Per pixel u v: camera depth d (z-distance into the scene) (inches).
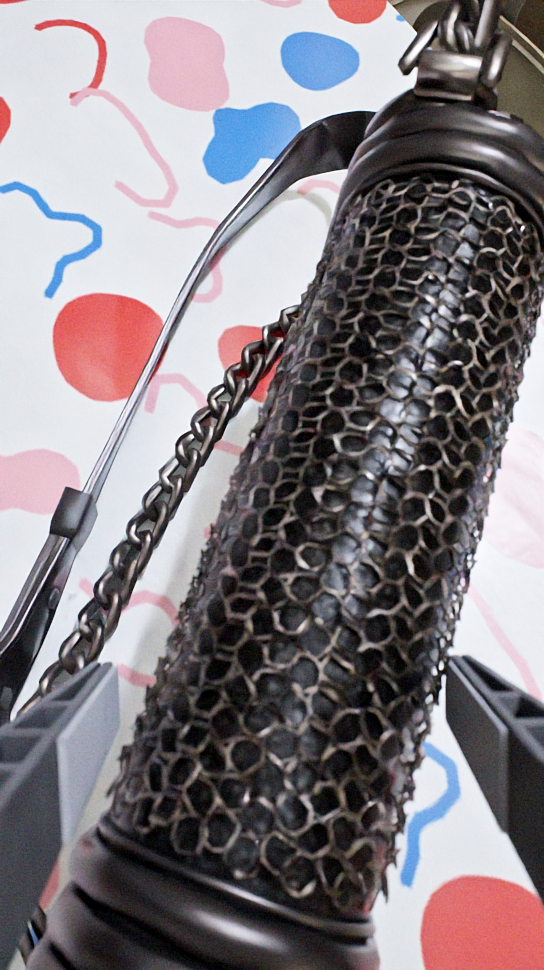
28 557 10.07
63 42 13.40
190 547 10.20
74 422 10.79
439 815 9.12
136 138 12.68
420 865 8.92
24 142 12.57
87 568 10.04
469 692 4.77
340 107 13.09
